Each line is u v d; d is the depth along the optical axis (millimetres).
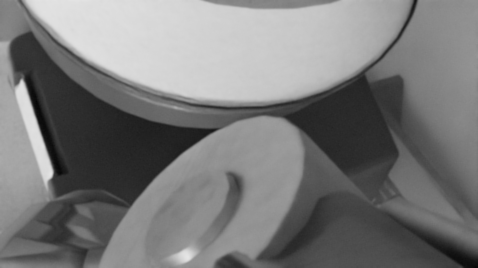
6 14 401
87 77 159
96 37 146
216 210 50
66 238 64
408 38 2552
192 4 136
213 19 138
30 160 2647
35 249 63
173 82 148
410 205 52
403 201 53
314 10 139
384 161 206
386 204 53
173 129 197
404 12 163
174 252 50
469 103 2354
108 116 195
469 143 2411
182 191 54
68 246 61
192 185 54
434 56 2449
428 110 2561
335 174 51
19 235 66
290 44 144
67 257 60
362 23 148
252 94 151
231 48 142
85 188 188
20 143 2603
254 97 152
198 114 158
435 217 50
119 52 146
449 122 2473
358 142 205
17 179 2669
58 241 64
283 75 149
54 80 195
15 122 2559
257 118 55
